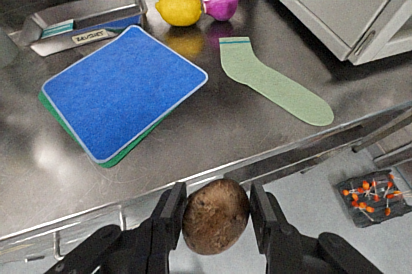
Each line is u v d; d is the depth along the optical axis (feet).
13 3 1.211
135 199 0.792
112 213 0.886
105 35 1.231
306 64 1.102
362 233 3.188
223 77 1.066
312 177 3.691
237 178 1.935
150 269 0.181
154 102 0.975
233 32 1.260
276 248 0.224
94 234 0.244
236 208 0.333
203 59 1.140
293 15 1.346
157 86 1.026
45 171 0.830
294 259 0.208
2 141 0.911
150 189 0.783
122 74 1.078
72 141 0.899
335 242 0.224
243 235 3.251
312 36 1.226
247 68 1.085
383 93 0.989
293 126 0.905
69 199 0.769
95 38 1.224
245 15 1.354
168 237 0.279
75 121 0.936
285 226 0.253
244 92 1.011
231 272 2.999
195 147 0.867
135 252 0.218
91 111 0.963
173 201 0.325
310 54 1.143
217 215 0.320
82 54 1.203
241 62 1.109
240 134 0.892
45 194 0.781
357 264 0.197
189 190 1.001
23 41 1.104
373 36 0.824
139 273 0.177
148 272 0.178
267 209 0.302
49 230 0.788
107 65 1.119
